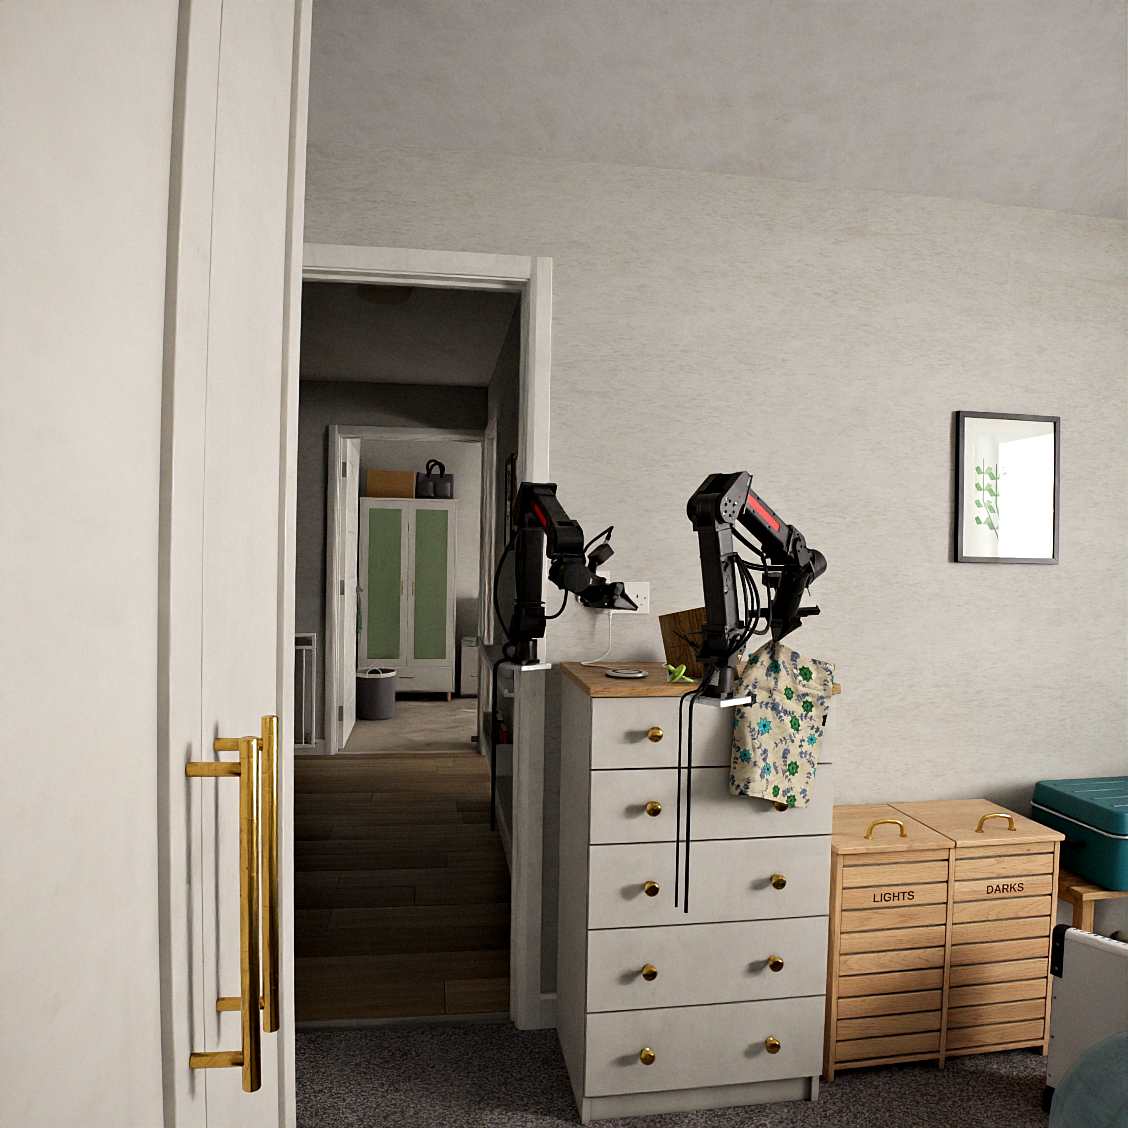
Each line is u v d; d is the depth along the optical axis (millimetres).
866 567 2473
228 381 636
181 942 525
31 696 341
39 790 347
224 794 641
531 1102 1997
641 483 2368
